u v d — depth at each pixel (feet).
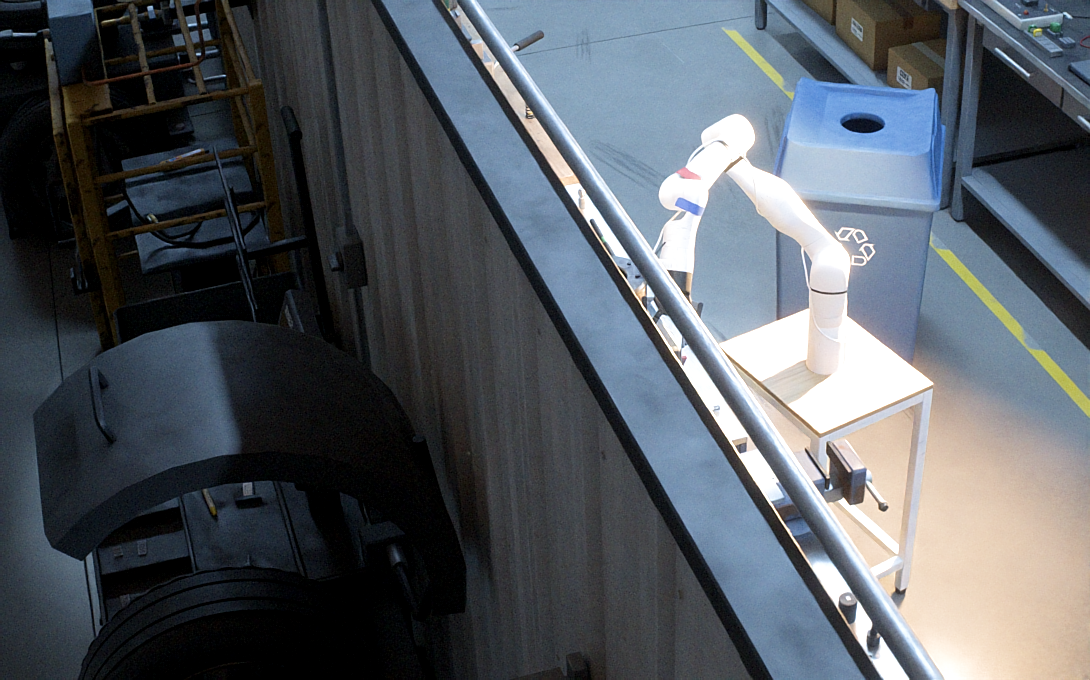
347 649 10.603
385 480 9.148
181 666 10.216
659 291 6.481
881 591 5.043
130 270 19.954
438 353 10.190
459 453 9.943
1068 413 16.855
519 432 8.141
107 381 9.333
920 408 13.609
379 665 10.899
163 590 10.468
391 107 9.572
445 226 9.022
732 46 24.236
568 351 6.824
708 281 19.170
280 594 10.518
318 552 11.557
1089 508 15.634
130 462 8.734
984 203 19.175
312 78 13.091
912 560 15.205
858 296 16.861
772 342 14.074
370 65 10.289
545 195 7.358
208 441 8.765
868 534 14.985
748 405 5.835
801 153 16.105
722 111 22.570
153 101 14.405
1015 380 17.363
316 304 17.115
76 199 14.671
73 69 14.637
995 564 15.087
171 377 9.258
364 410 9.588
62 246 15.490
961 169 19.553
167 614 10.287
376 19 9.832
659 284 6.496
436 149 8.752
